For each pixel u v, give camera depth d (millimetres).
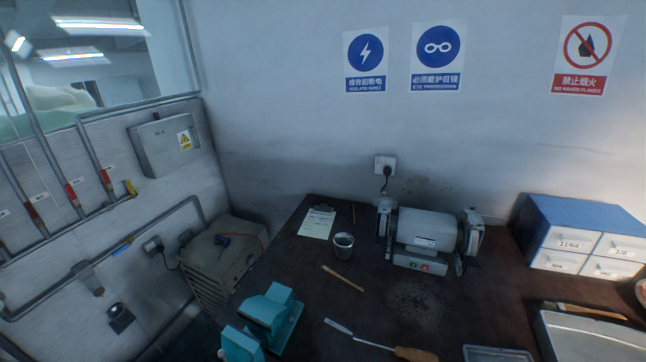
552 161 654
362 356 483
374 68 823
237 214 1646
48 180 708
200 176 1365
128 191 982
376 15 746
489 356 424
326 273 720
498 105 680
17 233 628
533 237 614
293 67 974
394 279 667
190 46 1141
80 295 810
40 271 687
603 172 578
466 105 727
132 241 940
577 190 640
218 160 1489
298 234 907
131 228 1004
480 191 813
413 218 657
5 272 593
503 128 697
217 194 1512
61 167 743
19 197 601
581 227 502
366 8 750
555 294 512
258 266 776
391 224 706
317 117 1020
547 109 611
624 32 435
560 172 652
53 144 715
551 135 630
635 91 465
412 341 495
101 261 843
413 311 565
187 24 1106
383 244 648
